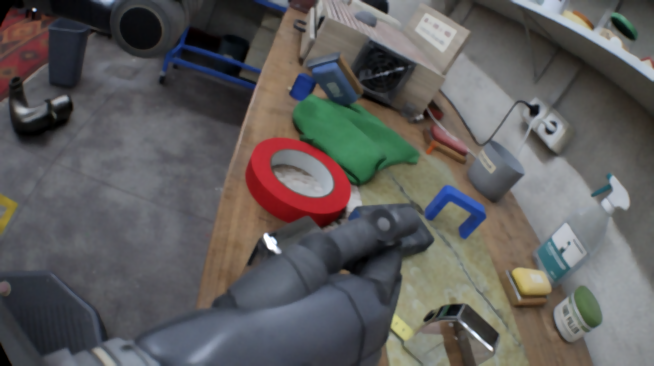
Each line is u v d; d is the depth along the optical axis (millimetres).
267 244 223
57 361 58
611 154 543
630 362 345
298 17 1079
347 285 129
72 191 1089
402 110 784
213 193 1530
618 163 521
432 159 654
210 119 1935
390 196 475
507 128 901
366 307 124
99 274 943
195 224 1350
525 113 786
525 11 672
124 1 240
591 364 405
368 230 152
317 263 130
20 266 731
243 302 110
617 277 455
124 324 876
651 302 356
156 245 1173
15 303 495
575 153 647
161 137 1612
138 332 887
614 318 426
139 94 1765
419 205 496
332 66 519
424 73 725
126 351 76
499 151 707
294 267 123
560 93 708
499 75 987
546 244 551
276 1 1722
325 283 129
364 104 705
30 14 1703
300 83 557
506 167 616
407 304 335
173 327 93
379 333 129
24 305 514
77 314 615
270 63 641
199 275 1186
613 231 498
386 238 156
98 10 248
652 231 403
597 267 511
